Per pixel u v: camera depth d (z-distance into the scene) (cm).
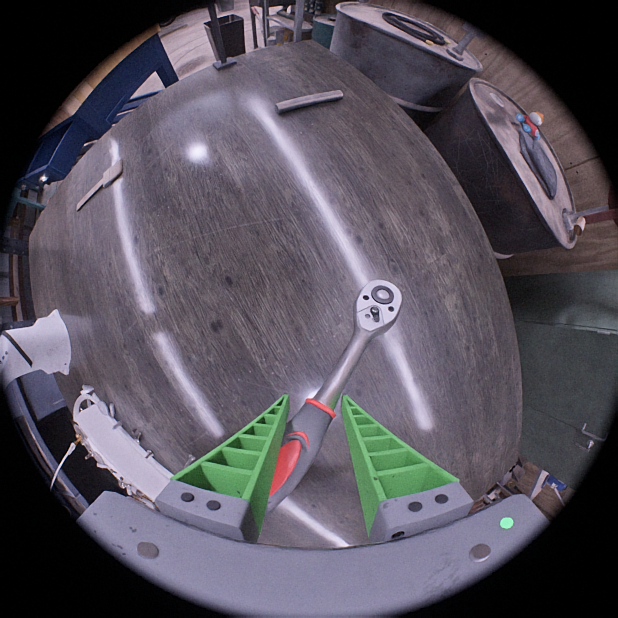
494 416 43.0
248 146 34.8
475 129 29.3
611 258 21.5
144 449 34.4
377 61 35.7
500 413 43.3
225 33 56.0
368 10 21.9
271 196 35.8
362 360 38.2
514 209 33.2
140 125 31.1
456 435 41.6
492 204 38.4
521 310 59.8
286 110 34.3
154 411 34.7
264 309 36.4
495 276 40.9
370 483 5.8
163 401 34.9
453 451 41.9
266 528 38.0
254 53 32.8
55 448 40.1
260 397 36.8
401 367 39.0
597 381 19.8
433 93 42.4
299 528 38.8
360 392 38.4
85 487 44.1
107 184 30.9
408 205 38.2
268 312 36.4
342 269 37.3
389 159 37.5
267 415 11.7
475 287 40.3
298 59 34.3
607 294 21.7
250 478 5.8
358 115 36.6
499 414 43.3
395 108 37.3
